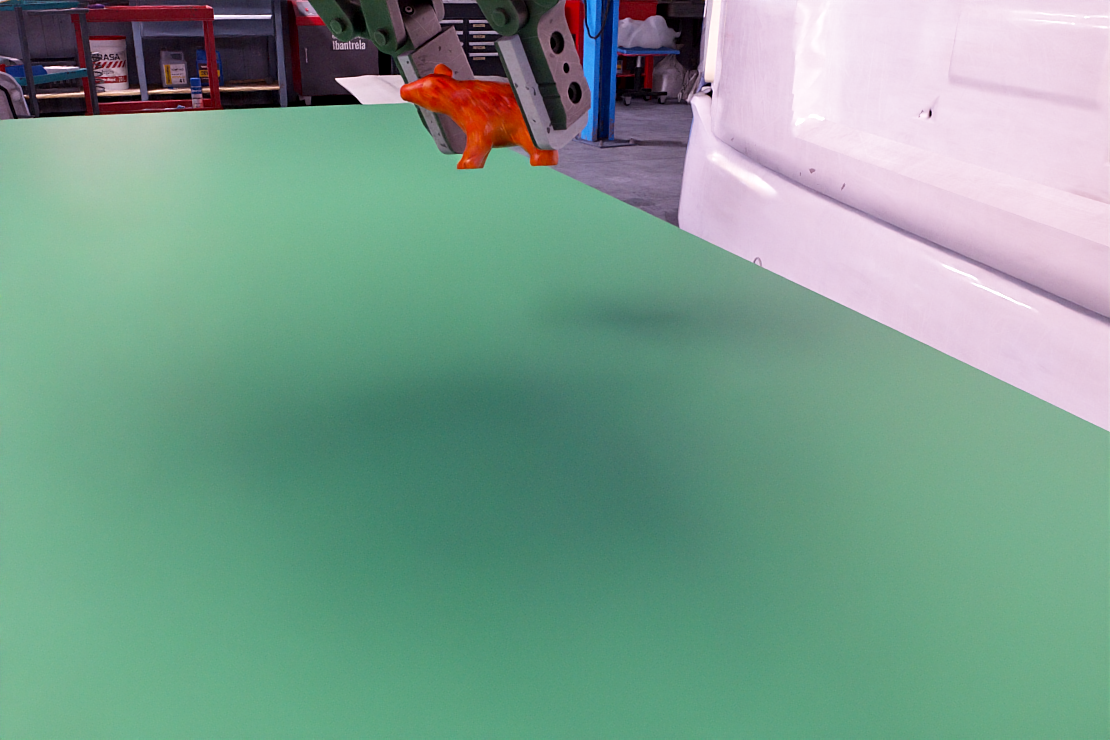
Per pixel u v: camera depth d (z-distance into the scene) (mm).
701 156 1394
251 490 257
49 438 282
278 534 237
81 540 232
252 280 429
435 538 237
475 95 304
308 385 322
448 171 669
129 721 177
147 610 208
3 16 6937
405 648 198
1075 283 675
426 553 231
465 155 305
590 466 273
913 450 286
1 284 418
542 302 407
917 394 324
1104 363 656
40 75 4692
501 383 327
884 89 939
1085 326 676
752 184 1189
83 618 205
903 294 862
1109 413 647
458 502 253
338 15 311
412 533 239
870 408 313
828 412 310
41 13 4520
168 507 248
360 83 6835
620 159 5724
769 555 233
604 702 184
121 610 207
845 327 385
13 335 361
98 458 272
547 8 268
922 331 831
